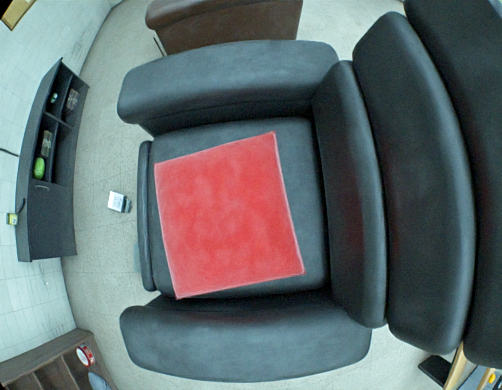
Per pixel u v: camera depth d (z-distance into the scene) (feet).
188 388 2.912
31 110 1.931
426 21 0.415
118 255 3.225
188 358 1.133
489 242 0.339
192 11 1.741
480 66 0.240
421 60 0.551
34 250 1.774
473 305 0.373
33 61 1.420
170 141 1.815
